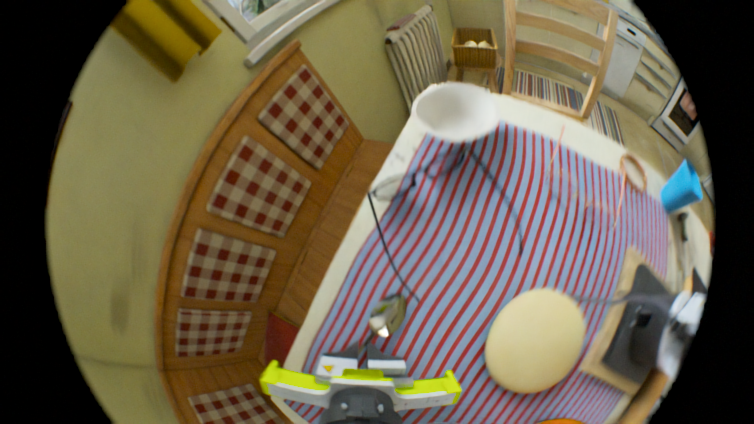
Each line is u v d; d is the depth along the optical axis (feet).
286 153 1.729
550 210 0.632
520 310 0.506
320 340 0.826
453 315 0.671
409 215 0.864
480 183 0.787
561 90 2.937
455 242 0.757
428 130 0.766
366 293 0.824
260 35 1.126
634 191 0.409
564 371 0.337
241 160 1.307
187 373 1.062
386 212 0.909
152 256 0.898
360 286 0.843
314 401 0.391
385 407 0.326
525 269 0.617
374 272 0.841
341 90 2.079
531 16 0.829
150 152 0.710
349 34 1.703
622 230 0.435
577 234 0.553
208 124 1.065
